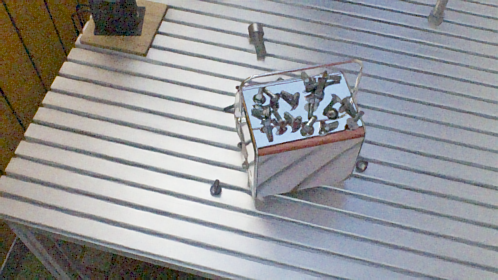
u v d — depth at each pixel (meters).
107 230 0.891
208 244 0.882
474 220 0.907
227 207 0.928
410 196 0.928
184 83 1.049
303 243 0.883
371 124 1.009
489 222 0.904
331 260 0.869
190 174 0.946
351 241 0.886
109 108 1.015
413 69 1.076
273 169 0.822
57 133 0.986
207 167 0.953
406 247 0.884
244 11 1.145
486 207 0.932
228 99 1.028
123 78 1.052
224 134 0.988
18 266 1.743
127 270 1.764
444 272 0.860
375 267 0.864
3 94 1.477
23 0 1.471
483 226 0.913
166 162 0.958
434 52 1.093
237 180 0.941
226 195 0.926
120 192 0.927
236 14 1.140
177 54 1.083
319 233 0.892
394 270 0.873
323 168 0.854
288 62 1.075
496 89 1.047
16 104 1.550
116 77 1.053
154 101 1.024
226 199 0.922
